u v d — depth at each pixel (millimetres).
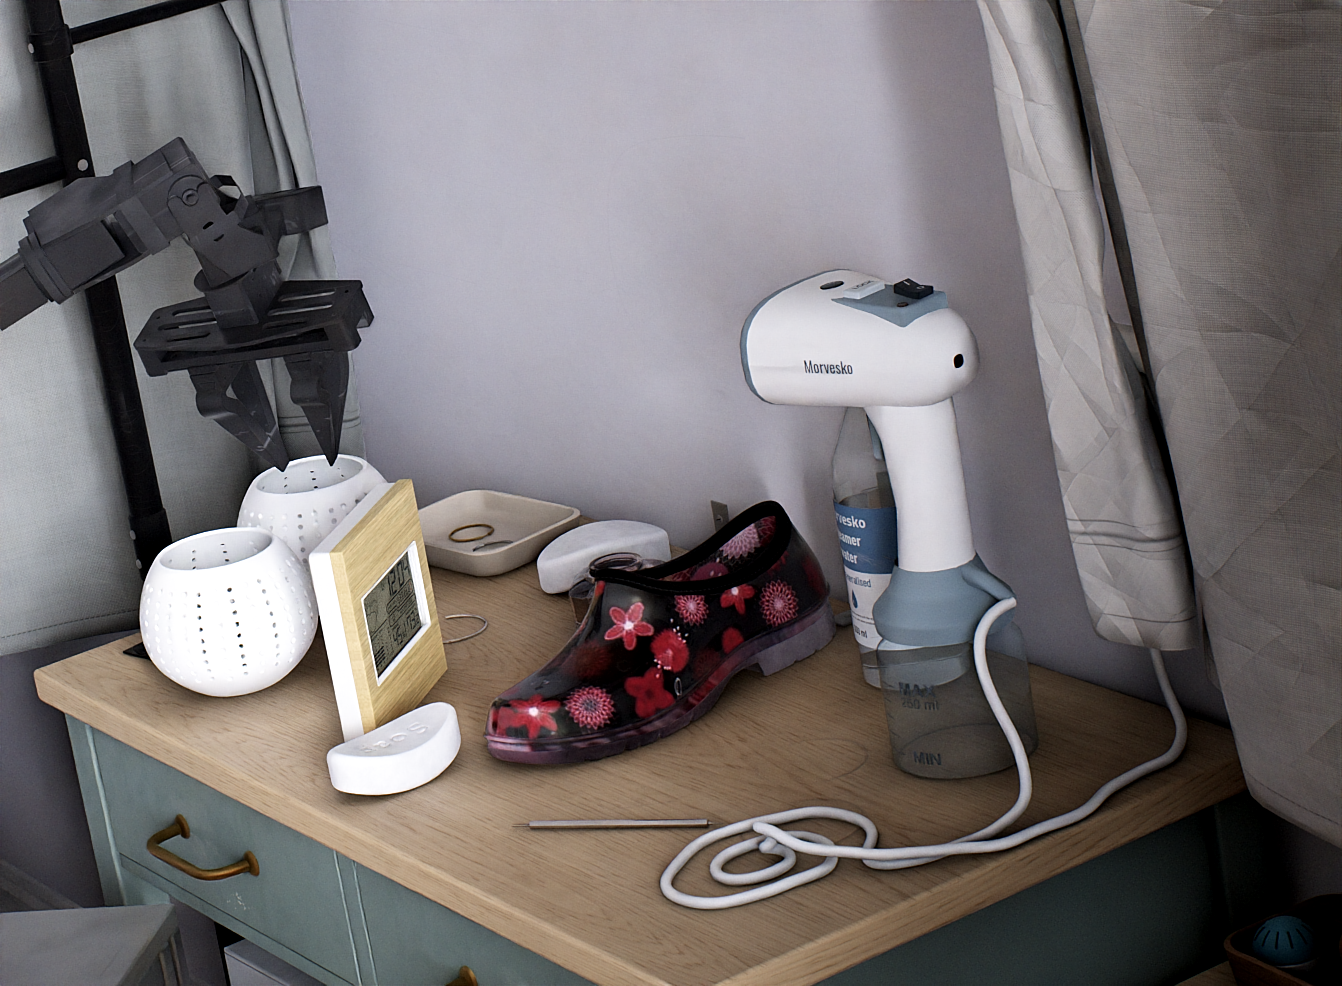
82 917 2661
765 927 2156
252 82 3006
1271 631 1906
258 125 3015
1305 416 1865
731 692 2497
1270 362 1872
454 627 2705
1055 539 2433
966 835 2224
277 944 2581
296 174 2992
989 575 2279
